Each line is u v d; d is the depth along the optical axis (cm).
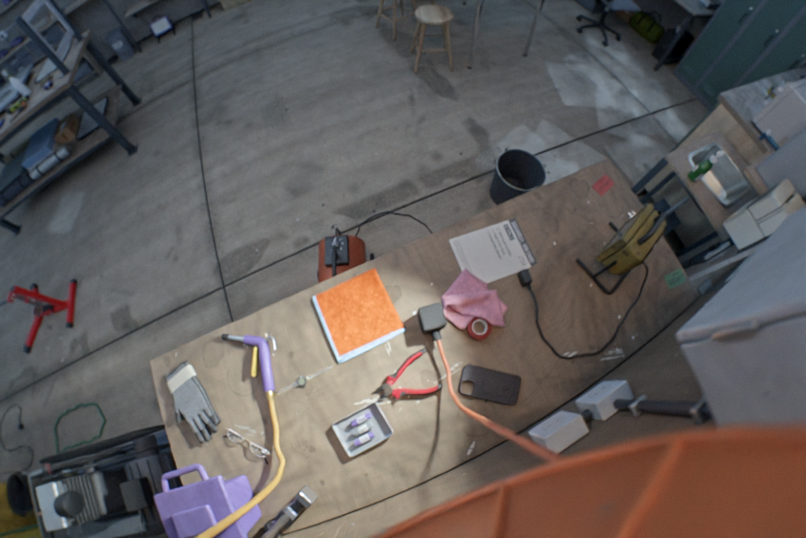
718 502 6.7
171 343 162.8
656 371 53.6
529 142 206.1
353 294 79.9
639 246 63.8
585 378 71.3
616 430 42.6
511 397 69.7
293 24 271.1
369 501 63.1
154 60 270.8
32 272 182.6
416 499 56.9
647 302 77.3
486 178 195.6
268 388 70.3
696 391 36.5
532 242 84.6
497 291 80.1
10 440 133.4
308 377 73.3
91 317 168.6
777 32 132.3
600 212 87.6
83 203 203.7
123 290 175.2
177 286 175.4
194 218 192.1
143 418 146.6
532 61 240.2
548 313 77.6
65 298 173.8
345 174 199.1
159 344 162.5
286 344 76.6
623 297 78.1
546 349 74.4
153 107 238.7
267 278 175.9
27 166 177.4
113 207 199.8
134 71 267.5
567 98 223.3
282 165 203.8
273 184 198.5
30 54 199.5
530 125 211.9
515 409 69.7
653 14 254.3
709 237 136.0
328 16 273.3
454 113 216.2
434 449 67.2
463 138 207.5
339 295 79.9
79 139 191.9
